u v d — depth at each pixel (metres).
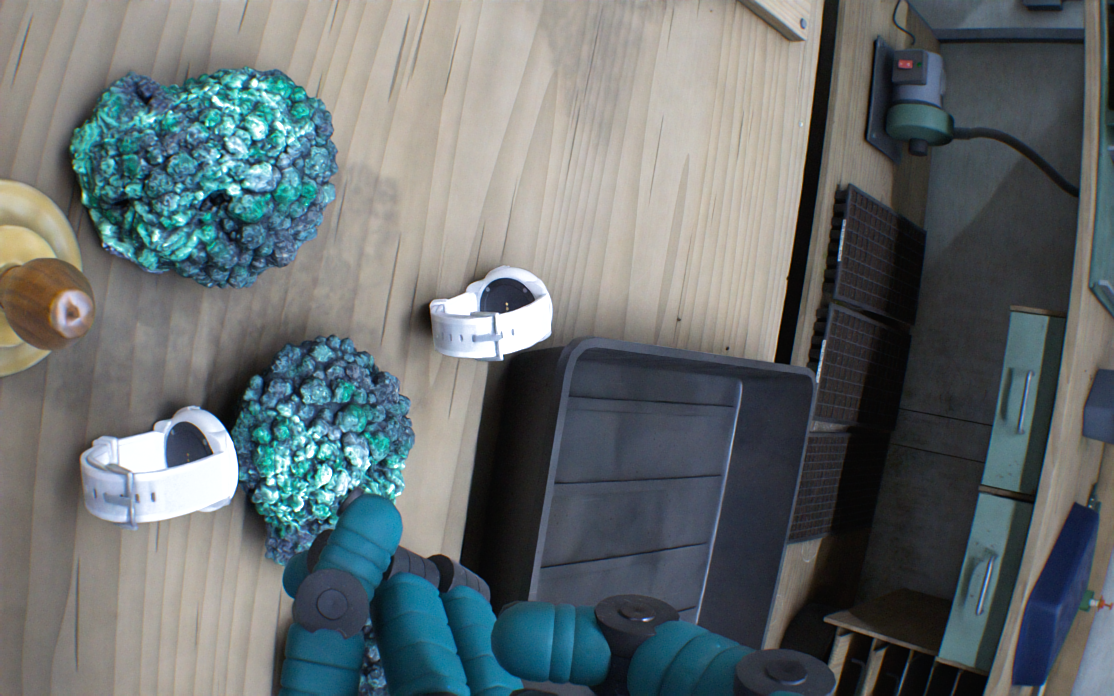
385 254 0.441
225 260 0.323
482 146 0.476
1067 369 1.480
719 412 0.670
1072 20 2.165
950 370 2.382
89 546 0.341
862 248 2.037
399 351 0.455
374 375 0.396
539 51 0.495
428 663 0.180
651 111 0.574
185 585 0.378
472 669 0.197
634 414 0.598
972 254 2.368
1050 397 1.528
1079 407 1.593
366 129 0.421
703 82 0.611
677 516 0.653
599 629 0.138
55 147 0.310
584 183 0.537
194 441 0.345
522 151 0.497
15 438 0.312
